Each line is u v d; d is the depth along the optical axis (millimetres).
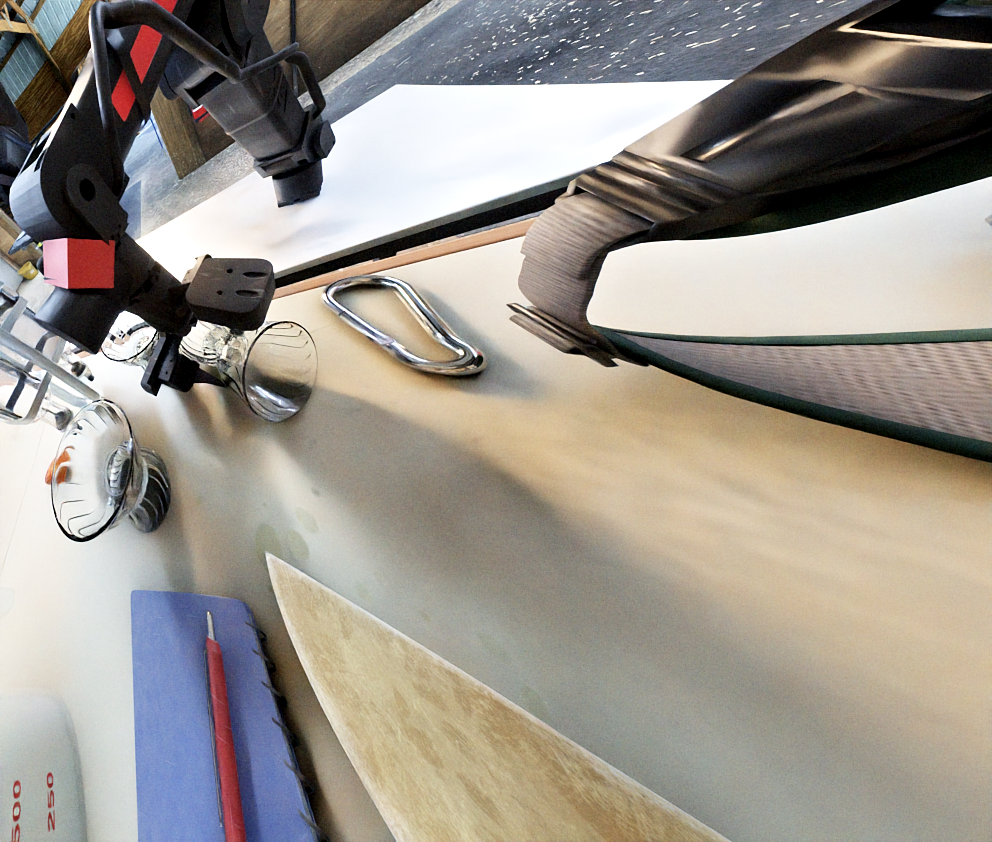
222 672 208
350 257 402
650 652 175
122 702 243
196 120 2477
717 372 193
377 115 540
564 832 151
